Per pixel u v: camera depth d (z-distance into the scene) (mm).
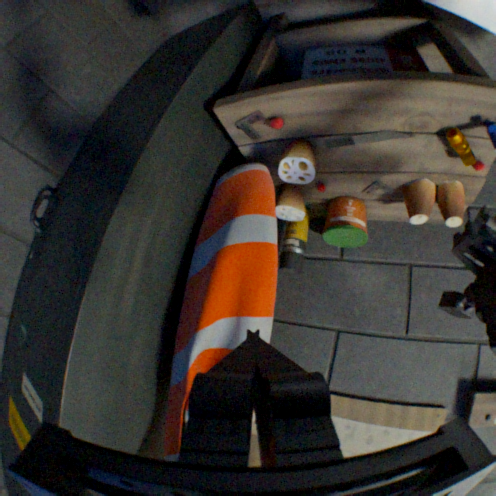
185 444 54
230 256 373
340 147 441
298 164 418
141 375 356
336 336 606
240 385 70
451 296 273
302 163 434
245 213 402
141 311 360
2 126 350
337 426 497
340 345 589
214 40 464
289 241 644
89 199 368
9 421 285
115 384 308
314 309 655
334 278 663
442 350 468
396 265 600
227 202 438
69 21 399
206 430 60
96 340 285
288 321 677
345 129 394
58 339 268
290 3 587
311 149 426
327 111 368
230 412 65
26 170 442
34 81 390
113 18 534
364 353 555
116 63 611
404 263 596
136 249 348
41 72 398
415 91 272
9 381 324
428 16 345
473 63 249
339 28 470
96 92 579
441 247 557
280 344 655
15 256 439
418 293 548
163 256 401
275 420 64
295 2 579
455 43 281
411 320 533
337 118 376
